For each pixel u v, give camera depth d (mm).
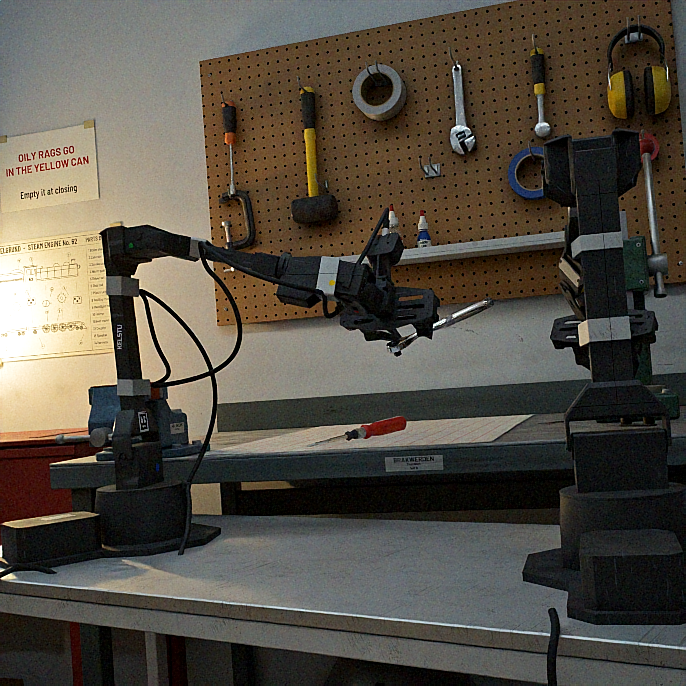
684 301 1933
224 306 2228
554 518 2008
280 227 2187
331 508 2097
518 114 2021
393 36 2109
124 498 1244
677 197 1919
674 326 1938
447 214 2066
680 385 1914
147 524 1240
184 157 2290
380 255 1323
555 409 1990
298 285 1208
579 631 725
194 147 2282
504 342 2045
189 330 1354
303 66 2174
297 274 1241
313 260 1244
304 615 857
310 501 2113
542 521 2015
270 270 1249
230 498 2165
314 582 968
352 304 1251
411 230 2090
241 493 2165
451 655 773
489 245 1938
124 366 1292
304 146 2171
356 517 2144
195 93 2283
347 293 1227
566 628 735
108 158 2356
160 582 1025
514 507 1973
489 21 2043
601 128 1967
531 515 2023
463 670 767
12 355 2434
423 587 910
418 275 2084
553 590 860
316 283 1234
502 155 2030
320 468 1434
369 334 1378
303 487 2184
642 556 738
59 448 1801
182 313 2286
